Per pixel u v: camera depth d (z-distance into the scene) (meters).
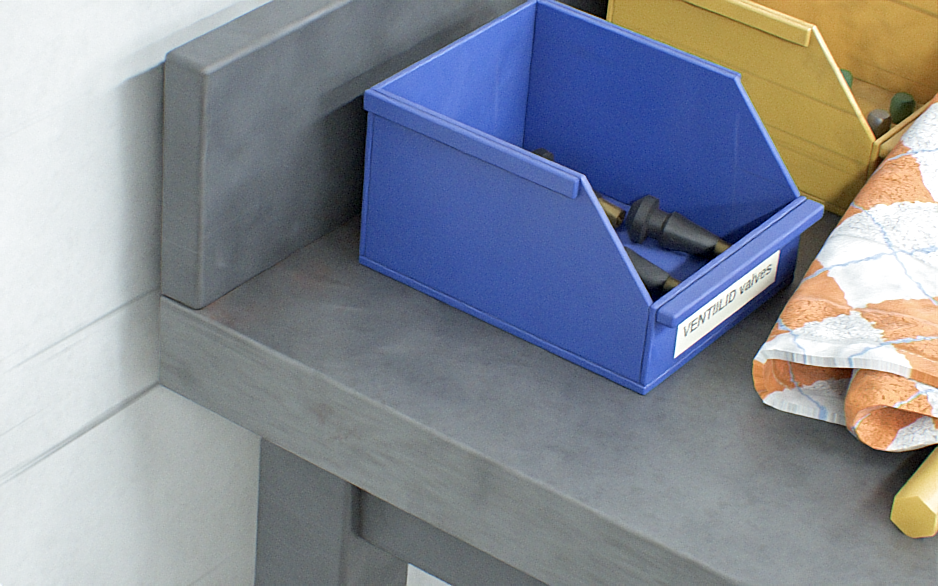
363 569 1.040
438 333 0.978
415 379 0.952
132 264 1.000
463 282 0.985
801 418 0.950
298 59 0.967
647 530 0.888
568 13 1.038
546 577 0.921
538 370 0.963
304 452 0.971
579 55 1.043
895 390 0.911
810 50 1.048
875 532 0.897
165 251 0.973
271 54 0.952
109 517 1.051
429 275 0.994
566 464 0.916
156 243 1.008
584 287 0.950
